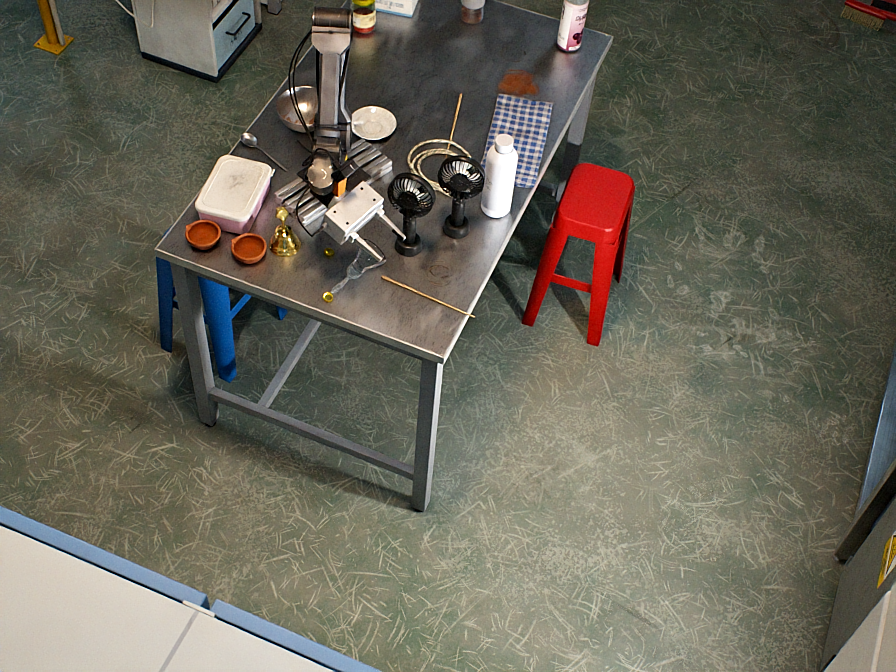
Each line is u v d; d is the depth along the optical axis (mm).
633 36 4413
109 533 3067
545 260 3342
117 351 3417
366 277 2669
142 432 3256
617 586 3052
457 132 2974
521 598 3017
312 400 3349
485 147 2936
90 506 3111
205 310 3184
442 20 3239
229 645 1034
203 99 4082
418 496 3079
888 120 4197
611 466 3270
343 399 3357
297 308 2630
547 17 3270
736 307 3643
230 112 4050
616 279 3686
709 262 3750
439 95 3054
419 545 3091
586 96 3346
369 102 3024
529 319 3535
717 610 3029
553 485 3223
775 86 4280
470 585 3031
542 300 3460
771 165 4032
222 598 2974
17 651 1023
